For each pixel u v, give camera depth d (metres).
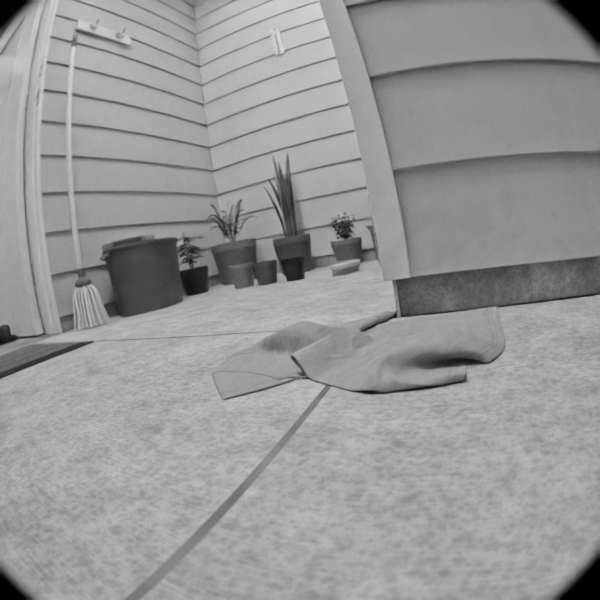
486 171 0.464
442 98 0.462
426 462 0.188
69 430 0.303
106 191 1.435
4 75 1.170
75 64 1.174
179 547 0.145
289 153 1.996
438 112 0.469
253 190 2.132
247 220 2.188
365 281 1.074
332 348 0.402
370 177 0.526
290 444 0.245
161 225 1.772
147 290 1.304
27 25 0.998
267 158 2.055
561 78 0.363
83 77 1.241
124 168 1.537
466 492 0.151
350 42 0.482
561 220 0.423
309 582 0.116
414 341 0.330
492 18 0.380
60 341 0.962
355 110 0.510
